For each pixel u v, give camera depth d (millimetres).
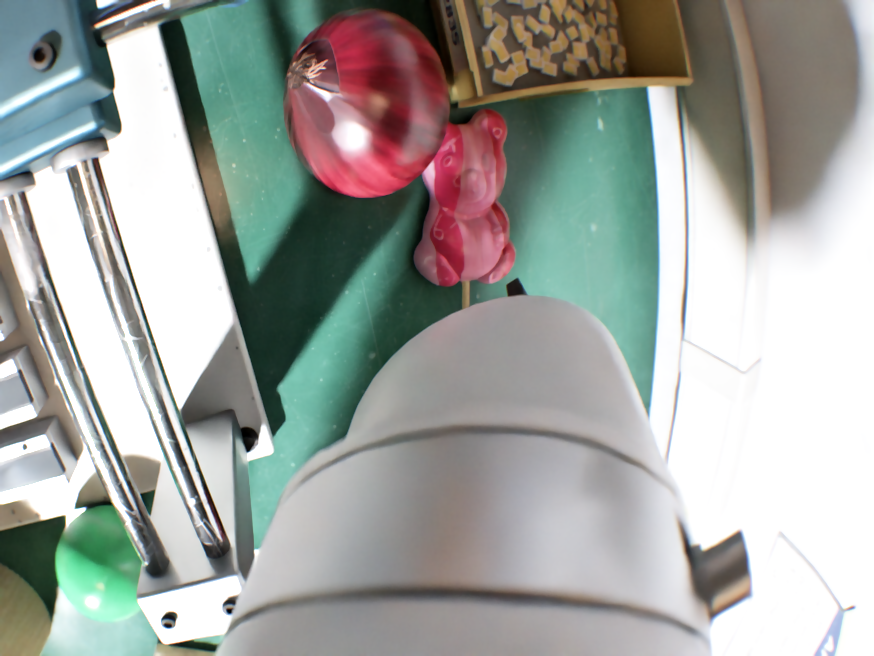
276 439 273
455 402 72
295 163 226
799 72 91
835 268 107
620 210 255
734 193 172
